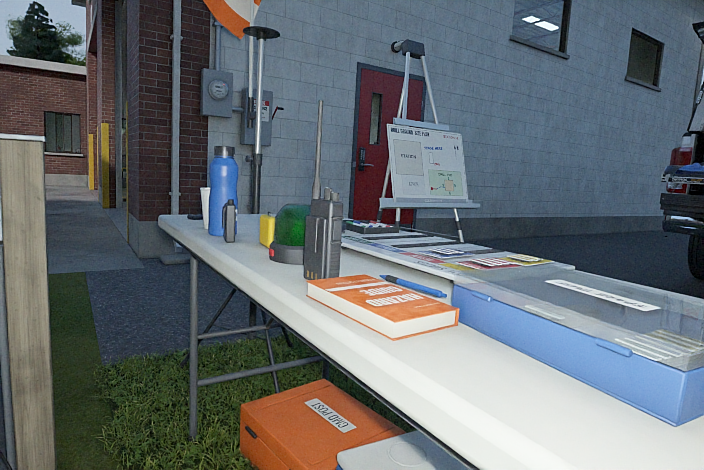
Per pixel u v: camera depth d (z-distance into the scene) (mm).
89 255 4074
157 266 3819
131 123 4339
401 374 414
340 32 4864
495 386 388
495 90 6342
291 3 4512
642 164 9066
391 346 465
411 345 470
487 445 327
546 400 367
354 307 538
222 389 1805
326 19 4750
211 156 4299
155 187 4062
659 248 6956
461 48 5870
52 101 12205
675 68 9291
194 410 1441
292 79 4639
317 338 546
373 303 538
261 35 1777
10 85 11642
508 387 387
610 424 335
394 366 425
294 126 4729
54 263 3694
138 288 3137
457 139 2373
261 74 1807
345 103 5028
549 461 290
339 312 562
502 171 6677
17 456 1164
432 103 2307
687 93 9773
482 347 476
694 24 3357
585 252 6079
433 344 477
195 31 4054
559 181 7525
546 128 7119
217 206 1084
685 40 9373
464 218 6369
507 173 6747
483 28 6038
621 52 8034
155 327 2428
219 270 885
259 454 1306
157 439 1450
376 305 531
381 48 5185
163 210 4129
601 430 326
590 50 7488
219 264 884
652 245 7278
